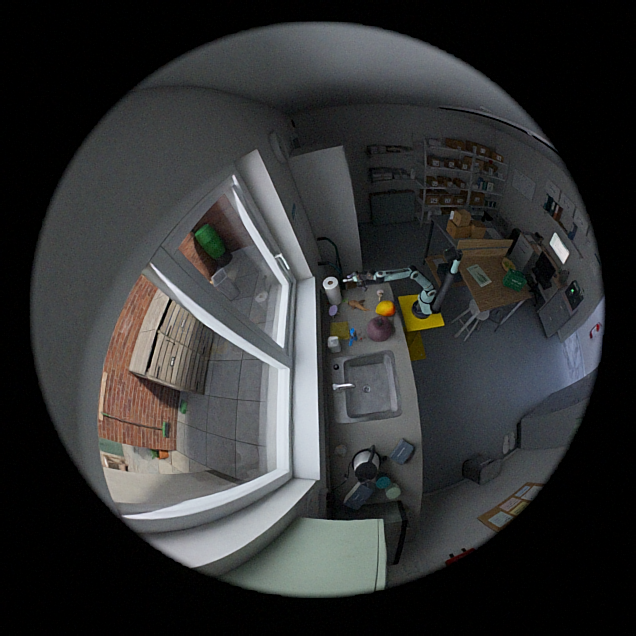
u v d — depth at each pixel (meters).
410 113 1.359
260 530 0.186
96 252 0.085
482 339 1.646
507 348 1.426
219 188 0.534
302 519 0.319
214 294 0.504
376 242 3.019
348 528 0.250
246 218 0.773
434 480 1.006
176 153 0.183
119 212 0.109
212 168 0.304
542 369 0.954
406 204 2.793
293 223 1.008
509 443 0.773
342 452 0.868
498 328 1.609
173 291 0.356
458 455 1.068
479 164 1.609
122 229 0.122
